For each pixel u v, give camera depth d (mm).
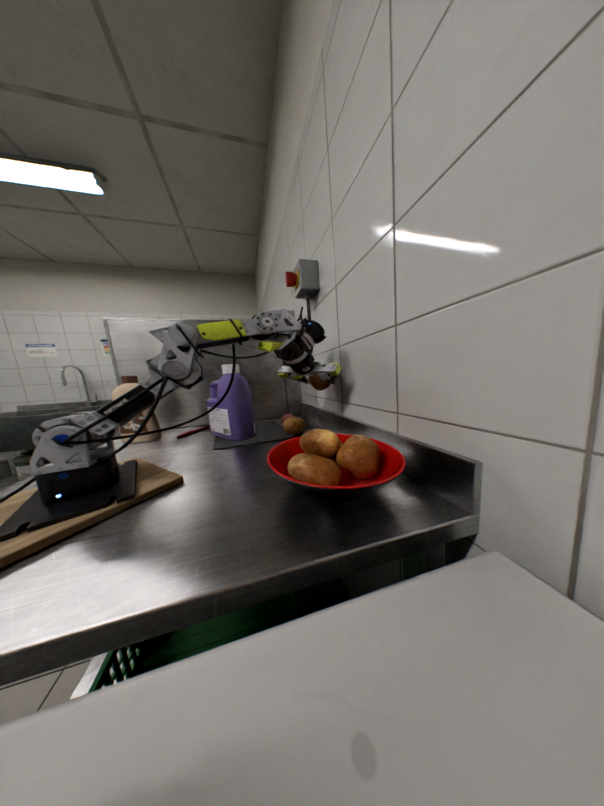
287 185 755
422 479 302
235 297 2090
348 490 213
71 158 956
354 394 478
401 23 256
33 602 166
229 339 359
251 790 88
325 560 191
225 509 274
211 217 1340
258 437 602
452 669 121
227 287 2060
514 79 168
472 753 94
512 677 116
